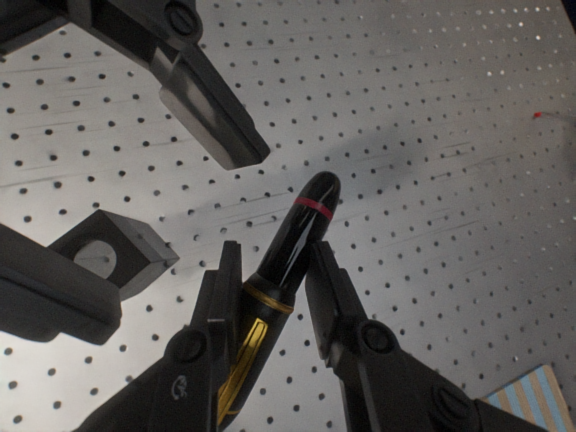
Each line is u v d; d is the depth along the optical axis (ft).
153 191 0.707
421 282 0.837
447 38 1.055
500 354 0.855
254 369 0.306
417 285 0.832
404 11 1.028
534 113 1.077
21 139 0.659
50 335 0.189
